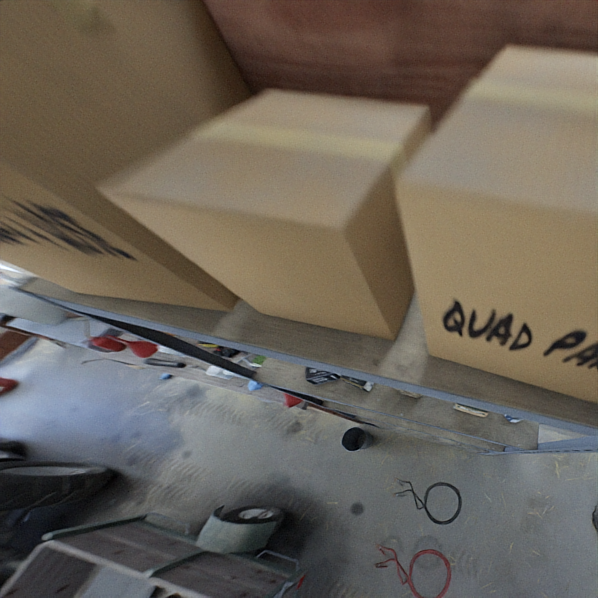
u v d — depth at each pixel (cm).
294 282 22.6
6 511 144.6
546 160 11.5
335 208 16.3
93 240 21.9
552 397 27.0
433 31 23.2
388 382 29.7
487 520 172.2
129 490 178.6
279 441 196.3
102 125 19.4
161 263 24.2
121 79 20.1
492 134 12.8
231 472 185.1
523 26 21.7
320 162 19.3
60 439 195.2
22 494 137.4
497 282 14.4
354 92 28.9
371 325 27.5
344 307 24.9
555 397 27.0
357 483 182.5
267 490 179.6
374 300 22.3
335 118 23.5
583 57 20.1
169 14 22.4
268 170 18.6
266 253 19.4
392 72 26.5
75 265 26.5
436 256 14.1
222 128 22.0
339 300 23.8
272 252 19.1
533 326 17.3
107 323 41.1
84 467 173.3
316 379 69.3
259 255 19.9
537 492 180.9
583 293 13.1
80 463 176.3
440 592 153.6
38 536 165.0
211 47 25.9
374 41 24.7
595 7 20.0
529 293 14.4
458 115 14.0
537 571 159.1
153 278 26.8
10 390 214.5
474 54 23.9
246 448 193.5
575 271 12.0
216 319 31.6
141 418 204.0
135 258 23.7
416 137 23.5
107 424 201.3
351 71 27.2
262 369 75.2
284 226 16.1
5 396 211.8
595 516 170.4
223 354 127.5
